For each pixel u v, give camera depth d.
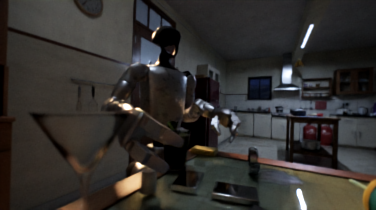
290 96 5.296
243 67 6.001
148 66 0.702
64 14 1.488
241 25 3.539
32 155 1.316
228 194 0.348
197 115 0.781
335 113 4.769
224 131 4.403
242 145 4.204
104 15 1.831
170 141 0.317
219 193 0.351
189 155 0.664
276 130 4.980
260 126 5.190
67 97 1.527
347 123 4.241
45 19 1.368
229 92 6.226
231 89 6.192
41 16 1.344
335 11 2.945
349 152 3.809
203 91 3.045
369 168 2.761
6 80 0.974
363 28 3.512
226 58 5.918
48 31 1.388
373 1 2.650
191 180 0.409
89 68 1.699
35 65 1.318
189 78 0.830
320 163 2.948
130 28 2.159
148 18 2.531
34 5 1.304
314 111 4.999
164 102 0.702
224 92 6.174
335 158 2.586
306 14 2.699
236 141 4.692
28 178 1.298
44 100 1.375
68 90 1.532
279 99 5.440
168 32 0.718
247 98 6.002
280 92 5.429
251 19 3.290
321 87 4.788
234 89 6.140
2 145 0.887
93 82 1.701
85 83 1.667
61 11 1.467
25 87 1.269
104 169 1.878
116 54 1.981
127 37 2.120
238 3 2.801
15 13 1.211
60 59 1.470
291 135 2.865
